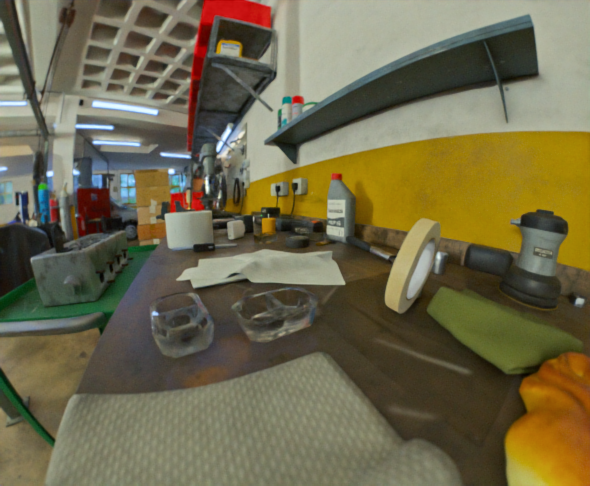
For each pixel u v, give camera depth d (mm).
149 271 351
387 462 60
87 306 321
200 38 1064
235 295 273
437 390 107
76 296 316
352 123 704
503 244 327
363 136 670
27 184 4110
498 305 195
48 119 1891
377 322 206
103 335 151
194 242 555
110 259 471
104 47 1353
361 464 67
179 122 4227
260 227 1049
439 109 404
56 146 2093
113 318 184
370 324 203
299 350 167
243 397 114
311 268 392
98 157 5238
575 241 172
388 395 112
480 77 261
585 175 134
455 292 187
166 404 98
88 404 73
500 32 123
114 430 67
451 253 418
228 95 1580
